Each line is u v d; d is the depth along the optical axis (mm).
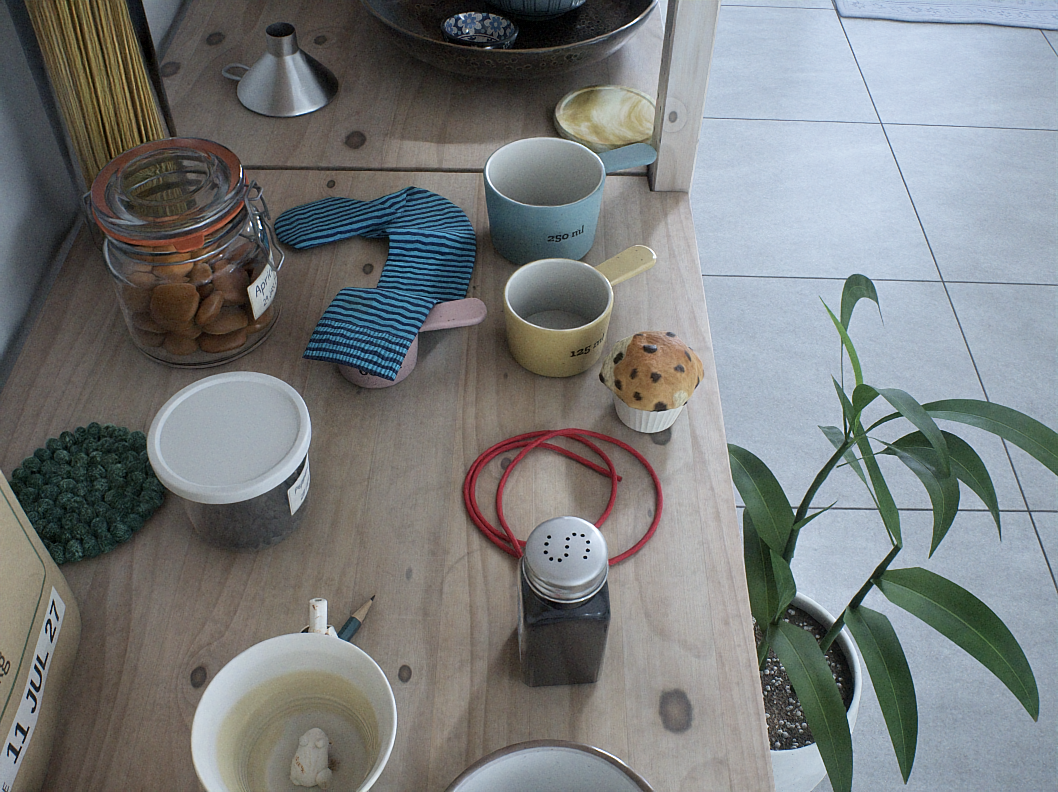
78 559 602
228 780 446
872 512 1763
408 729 540
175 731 537
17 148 741
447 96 949
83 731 535
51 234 801
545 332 673
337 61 989
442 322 695
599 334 692
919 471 800
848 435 964
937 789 1438
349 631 572
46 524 614
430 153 888
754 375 1977
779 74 2718
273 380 608
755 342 2037
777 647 1011
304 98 921
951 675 1558
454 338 736
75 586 595
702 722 545
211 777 433
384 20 924
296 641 473
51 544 606
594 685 559
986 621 1018
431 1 1049
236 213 651
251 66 982
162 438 579
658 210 839
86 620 580
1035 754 1472
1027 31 2915
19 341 753
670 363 642
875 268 2194
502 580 603
